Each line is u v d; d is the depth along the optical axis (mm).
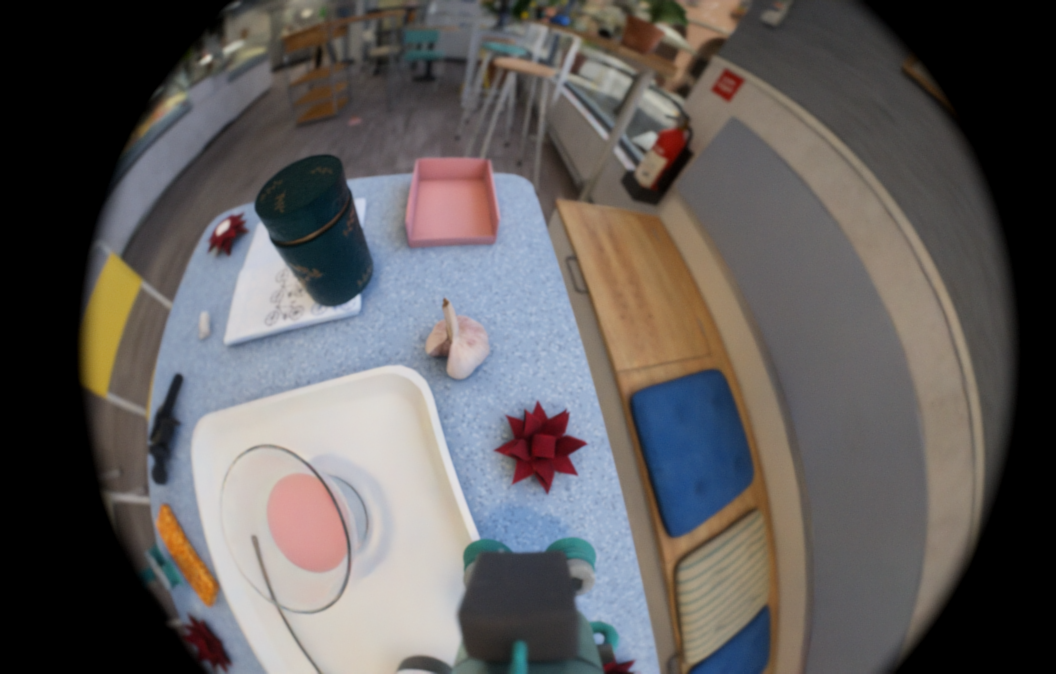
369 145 1386
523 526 211
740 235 674
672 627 429
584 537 220
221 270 190
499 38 1357
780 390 630
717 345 814
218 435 135
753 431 721
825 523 412
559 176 1716
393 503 185
